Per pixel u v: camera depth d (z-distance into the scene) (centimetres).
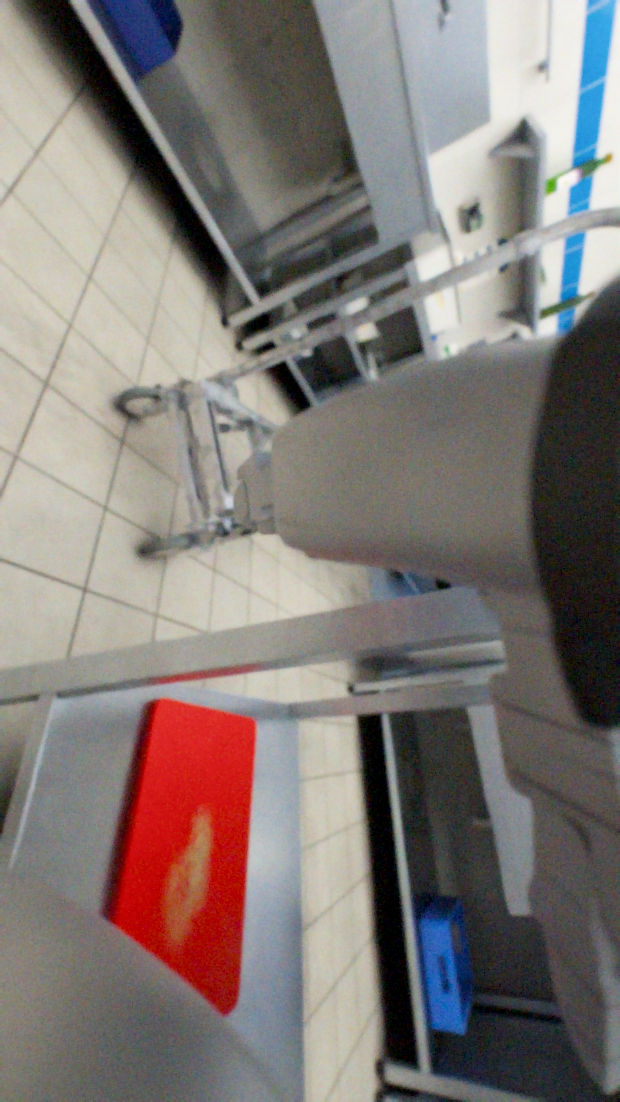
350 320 85.9
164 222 144.2
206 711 67.9
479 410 5.3
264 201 174.1
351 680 213.2
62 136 105.9
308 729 156.0
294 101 147.8
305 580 187.2
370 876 177.7
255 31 133.1
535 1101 125.0
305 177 167.4
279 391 213.8
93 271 105.0
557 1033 161.5
